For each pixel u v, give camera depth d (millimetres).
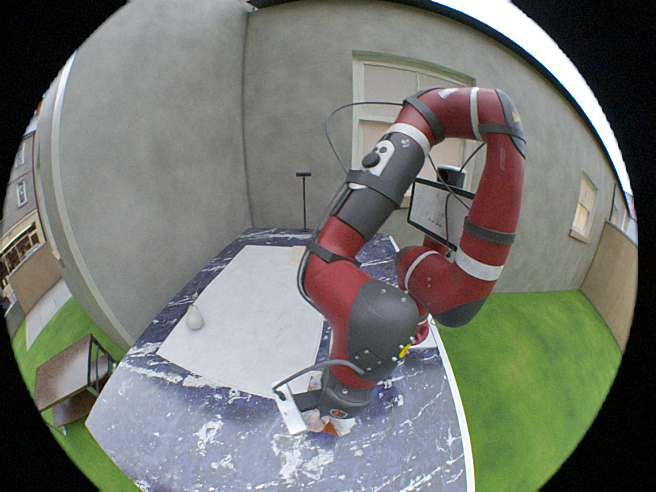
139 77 304
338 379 203
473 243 253
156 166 650
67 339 746
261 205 1748
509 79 578
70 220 248
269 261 1154
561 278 1457
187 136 799
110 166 387
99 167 333
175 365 492
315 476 250
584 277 1214
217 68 775
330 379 204
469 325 1500
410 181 263
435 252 430
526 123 771
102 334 1118
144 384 382
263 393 464
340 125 1292
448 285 325
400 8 500
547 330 1074
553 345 860
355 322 179
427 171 1485
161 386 402
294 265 1112
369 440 335
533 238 1363
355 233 271
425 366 523
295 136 1383
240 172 1498
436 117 224
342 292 211
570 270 1321
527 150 924
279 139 1408
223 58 770
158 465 157
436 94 205
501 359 1053
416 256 438
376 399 446
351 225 264
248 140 1430
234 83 1032
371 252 1262
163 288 799
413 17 541
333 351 215
